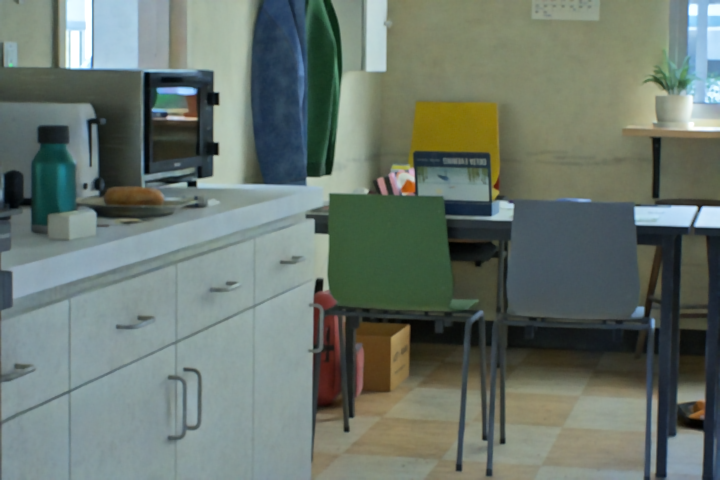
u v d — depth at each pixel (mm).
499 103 7734
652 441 5855
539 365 7333
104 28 6397
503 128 7739
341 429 5978
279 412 3822
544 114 7698
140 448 2952
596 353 7665
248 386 3578
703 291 7623
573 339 7752
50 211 2843
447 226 5358
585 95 7654
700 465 5507
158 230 2945
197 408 3162
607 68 7625
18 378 2449
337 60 6486
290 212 3779
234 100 5643
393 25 7800
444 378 6993
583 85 7652
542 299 5310
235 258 3457
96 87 3587
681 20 7612
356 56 6807
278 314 3786
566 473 5372
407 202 5316
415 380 6938
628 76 7610
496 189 7591
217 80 5459
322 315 4038
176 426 3135
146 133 3578
